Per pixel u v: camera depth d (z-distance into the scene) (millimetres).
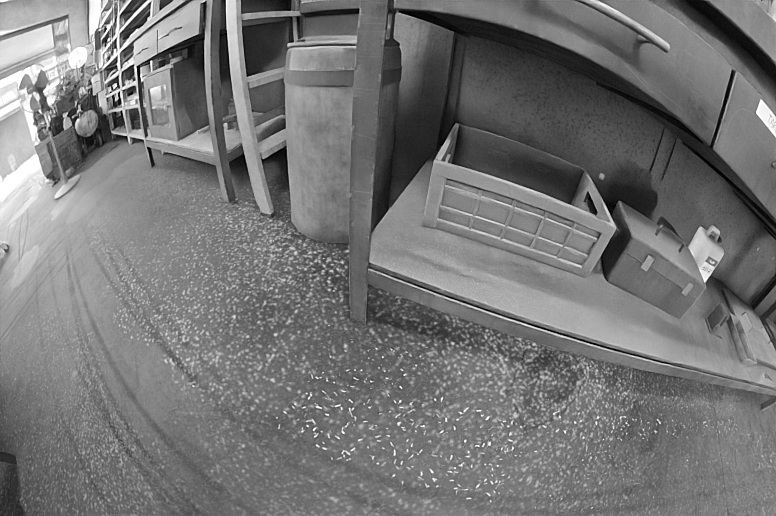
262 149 833
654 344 384
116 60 1303
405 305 736
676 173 593
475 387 565
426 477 399
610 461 332
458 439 468
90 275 603
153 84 845
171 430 364
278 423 463
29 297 363
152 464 269
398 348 639
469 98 903
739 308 373
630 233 463
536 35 202
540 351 634
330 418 493
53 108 1084
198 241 833
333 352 616
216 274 741
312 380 555
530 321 466
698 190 540
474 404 532
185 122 988
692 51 85
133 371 434
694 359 311
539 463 393
